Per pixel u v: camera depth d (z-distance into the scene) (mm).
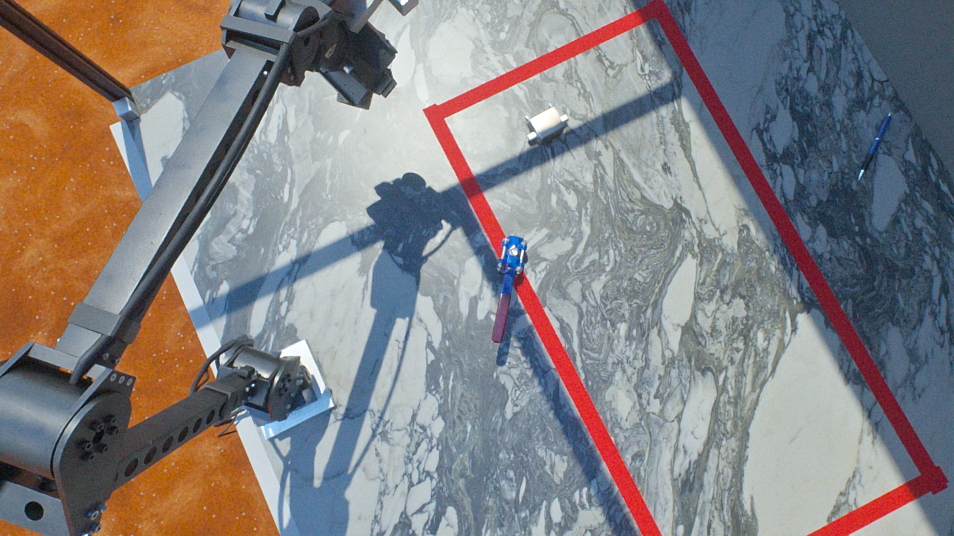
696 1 1091
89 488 442
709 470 961
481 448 966
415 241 1021
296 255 1017
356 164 1043
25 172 1869
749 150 1046
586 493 955
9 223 1843
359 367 987
